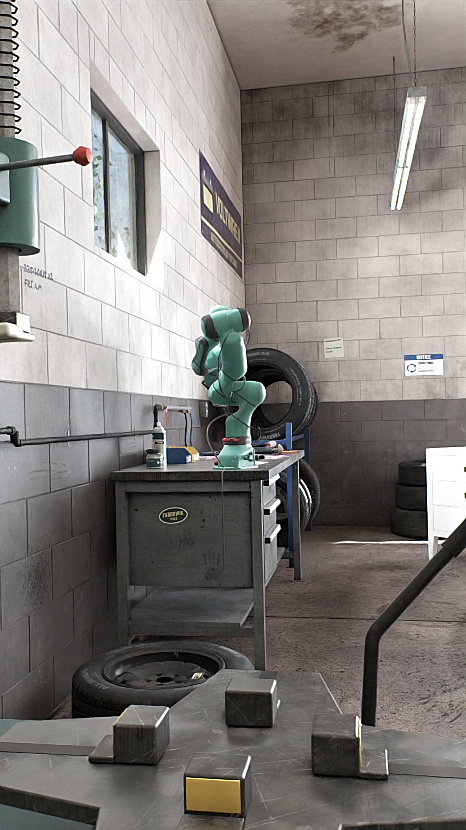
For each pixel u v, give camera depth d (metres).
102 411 3.382
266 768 0.833
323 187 7.443
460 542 1.325
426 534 6.514
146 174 4.496
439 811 0.738
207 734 0.925
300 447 7.489
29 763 0.861
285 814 0.738
